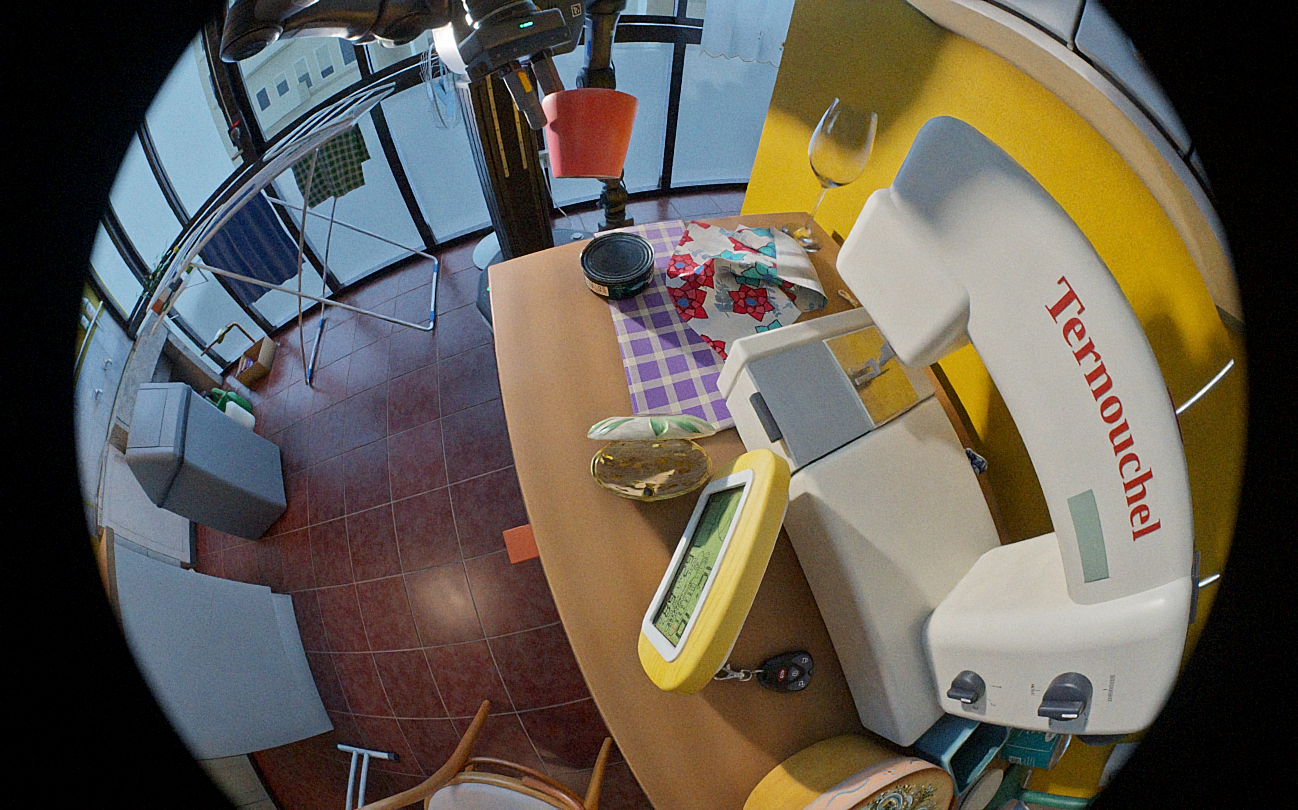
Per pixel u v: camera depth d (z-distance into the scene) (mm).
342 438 996
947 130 88
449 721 617
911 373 277
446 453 1028
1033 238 72
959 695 105
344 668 601
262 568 657
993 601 125
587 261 364
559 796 319
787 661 218
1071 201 130
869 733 183
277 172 372
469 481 997
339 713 489
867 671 180
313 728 345
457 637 766
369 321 1255
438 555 875
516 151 720
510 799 288
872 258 166
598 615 239
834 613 220
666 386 334
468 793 274
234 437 606
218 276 634
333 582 746
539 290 382
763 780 166
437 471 997
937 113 240
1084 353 62
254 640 350
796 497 244
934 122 93
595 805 356
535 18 178
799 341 279
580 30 420
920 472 232
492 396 1137
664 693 212
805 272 401
